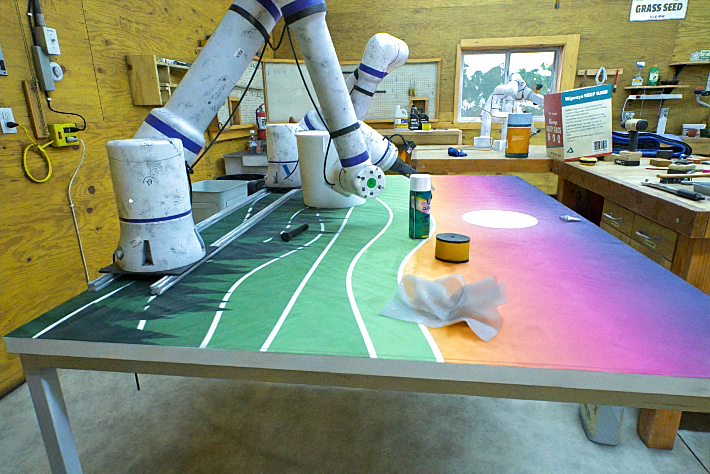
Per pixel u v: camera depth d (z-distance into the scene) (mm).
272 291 900
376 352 668
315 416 1816
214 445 1668
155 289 889
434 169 2812
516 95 3237
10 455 1639
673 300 830
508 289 891
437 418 1793
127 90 2771
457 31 5184
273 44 5526
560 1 4950
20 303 2055
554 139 2662
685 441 1653
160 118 1077
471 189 1991
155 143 907
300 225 1414
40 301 2164
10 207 1991
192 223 1029
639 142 2709
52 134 2182
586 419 1694
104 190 2589
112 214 2662
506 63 5351
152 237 947
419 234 1225
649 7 4839
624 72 5064
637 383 610
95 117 2501
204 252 1053
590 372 615
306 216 1533
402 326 747
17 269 2035
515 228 1339
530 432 1709
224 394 1967
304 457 1603
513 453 1606
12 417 1844
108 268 975
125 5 2734
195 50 3500
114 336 729
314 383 693
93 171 2496
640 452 1604
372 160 1366
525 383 633
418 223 1216
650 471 1520
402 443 1662
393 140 5017
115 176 920
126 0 2742
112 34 2624
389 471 1535
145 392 1991
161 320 782
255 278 972
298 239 1261
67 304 855
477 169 2773
